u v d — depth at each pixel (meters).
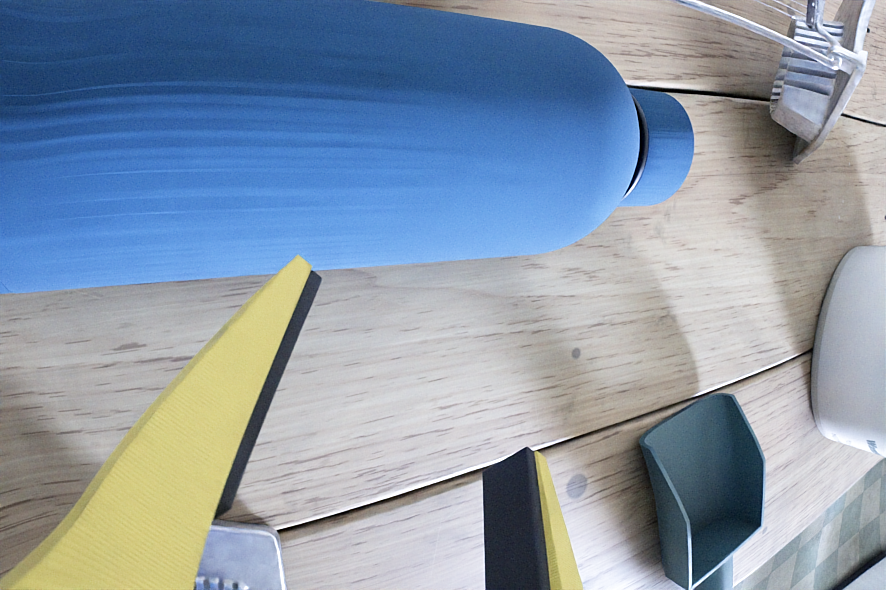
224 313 0.171
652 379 0.259
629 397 0.252
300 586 0.187
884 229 0.380
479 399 0.216
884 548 2.580
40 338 0.145
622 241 0.245
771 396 0.306
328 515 0.192
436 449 0.208
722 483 0.280
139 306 0.160
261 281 0.176
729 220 0.277
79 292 0.151
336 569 0.193
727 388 0.287
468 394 0.213
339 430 0.191
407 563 0.206
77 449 0.151
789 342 0.311
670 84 0.253
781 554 2.021
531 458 0.080
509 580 0.067
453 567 0.215
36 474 0.144
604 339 0.243
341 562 0.194
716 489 0.281
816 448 0.344
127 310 0.158
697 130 0.262
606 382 0.245
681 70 0.256
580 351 0.238
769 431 0.308
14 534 0.143
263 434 0.179
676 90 0.261
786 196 0.300
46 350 0.146
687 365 0.269
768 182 0.291
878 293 0.289
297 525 0.190
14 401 0.141
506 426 0.222
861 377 0.286
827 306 0.321
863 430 0.291
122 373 0.158
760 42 0.286
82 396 0.152
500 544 0.072
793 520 0.342
